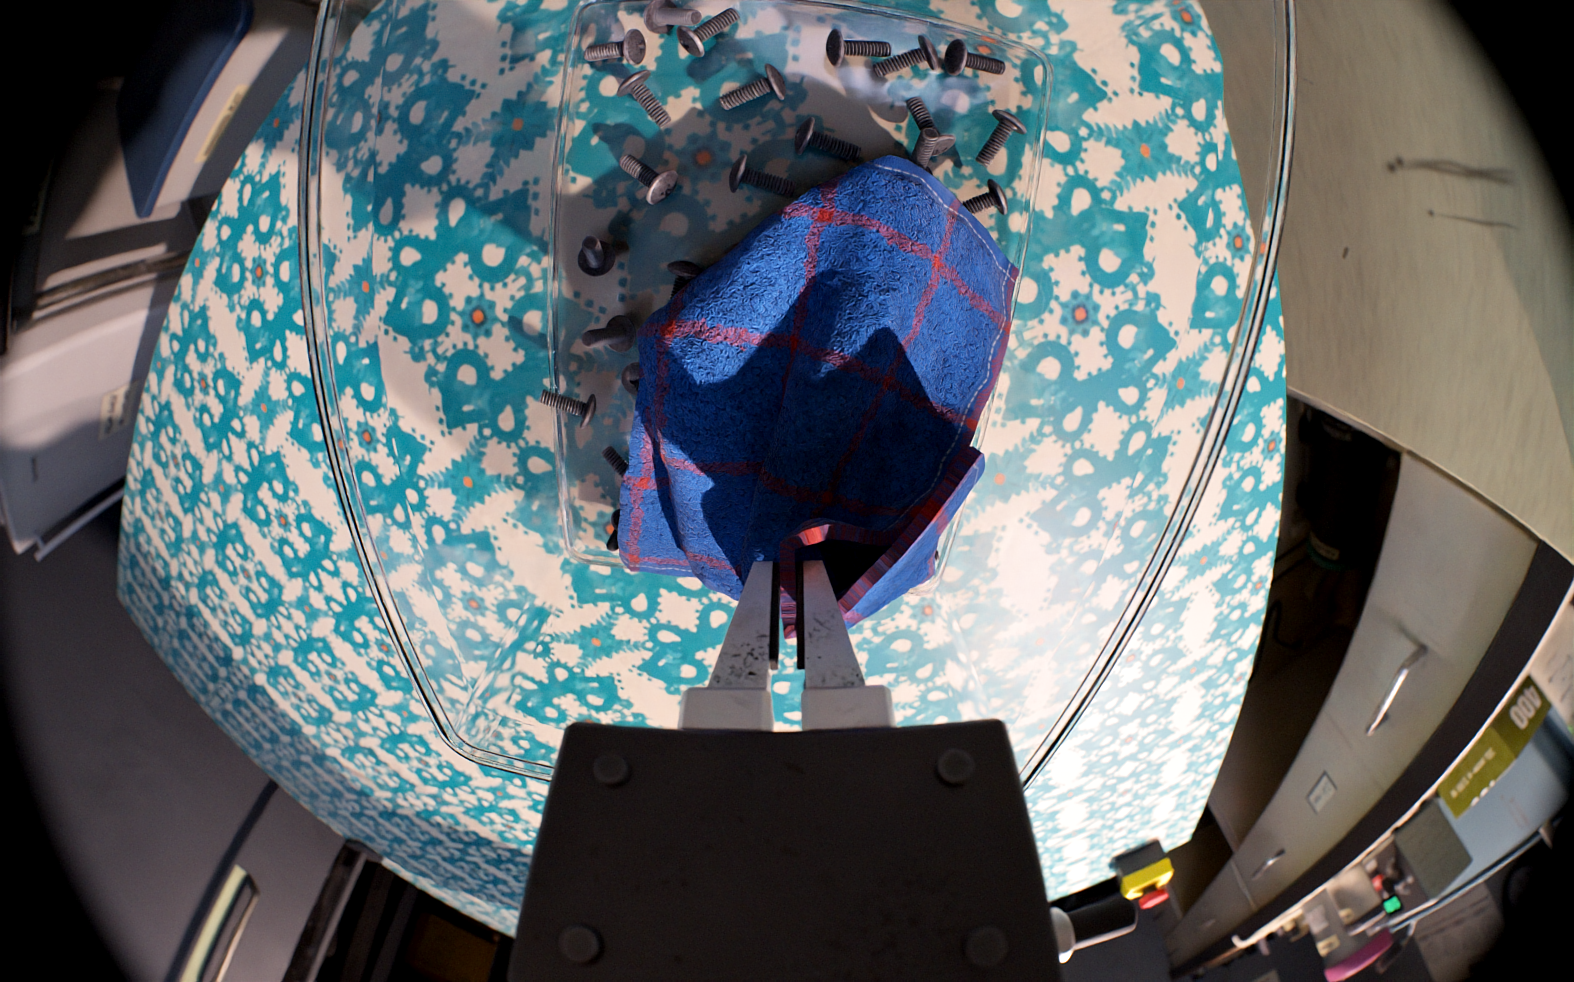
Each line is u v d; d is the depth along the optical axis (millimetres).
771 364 150
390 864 561
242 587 255
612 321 169
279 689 320
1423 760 156
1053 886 516
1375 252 139
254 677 316
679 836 63
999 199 142
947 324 153
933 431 162
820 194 130
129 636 353
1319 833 315
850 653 109
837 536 136
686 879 58
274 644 286
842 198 130
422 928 2833
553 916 51
